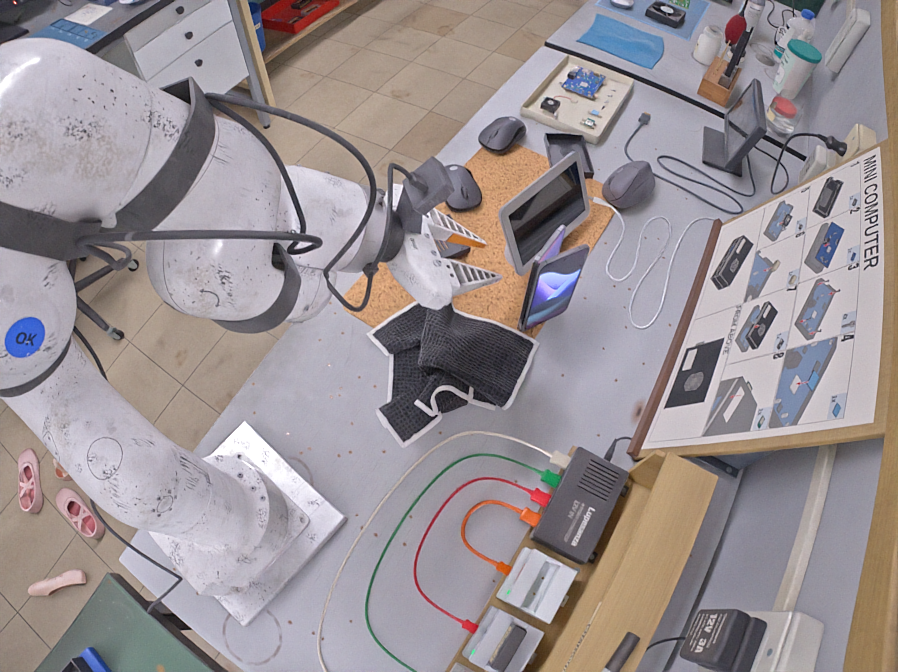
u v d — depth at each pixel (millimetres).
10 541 1221
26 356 184
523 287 735
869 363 370
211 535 430
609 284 745
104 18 1225
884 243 427
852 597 285
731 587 473
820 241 529
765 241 639
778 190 862
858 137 573
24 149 152
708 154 882
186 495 361
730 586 477
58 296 195
